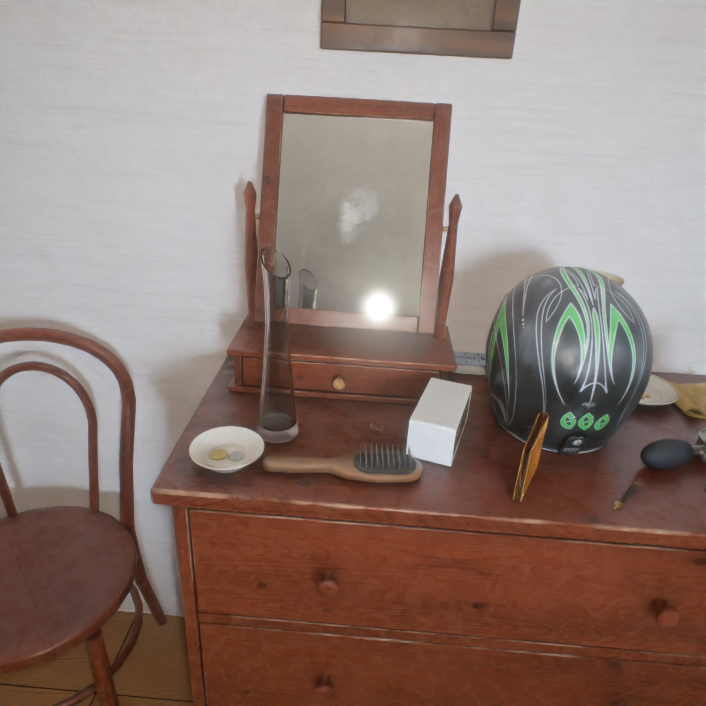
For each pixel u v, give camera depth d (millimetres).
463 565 859
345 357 1011
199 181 1108
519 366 878
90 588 1142
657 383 1134
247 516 844
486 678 963
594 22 957
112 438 1381
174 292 1210
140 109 1059
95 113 1067
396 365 1009
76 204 1142
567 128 1029
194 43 1007
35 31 1014
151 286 1207
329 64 1008
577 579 857
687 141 1026
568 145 1041
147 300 1221
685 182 1056
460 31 956
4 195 1143
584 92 1003
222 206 1126
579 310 848
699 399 1101
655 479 881
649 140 1029
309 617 927
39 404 1352
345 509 796
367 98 1028
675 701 959
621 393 843
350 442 928
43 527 1282
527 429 920
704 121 1011
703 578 842
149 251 1175
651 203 1075
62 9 997
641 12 947
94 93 1052
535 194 1081
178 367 1286
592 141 1035
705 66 975
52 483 1452
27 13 1003
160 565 1551
